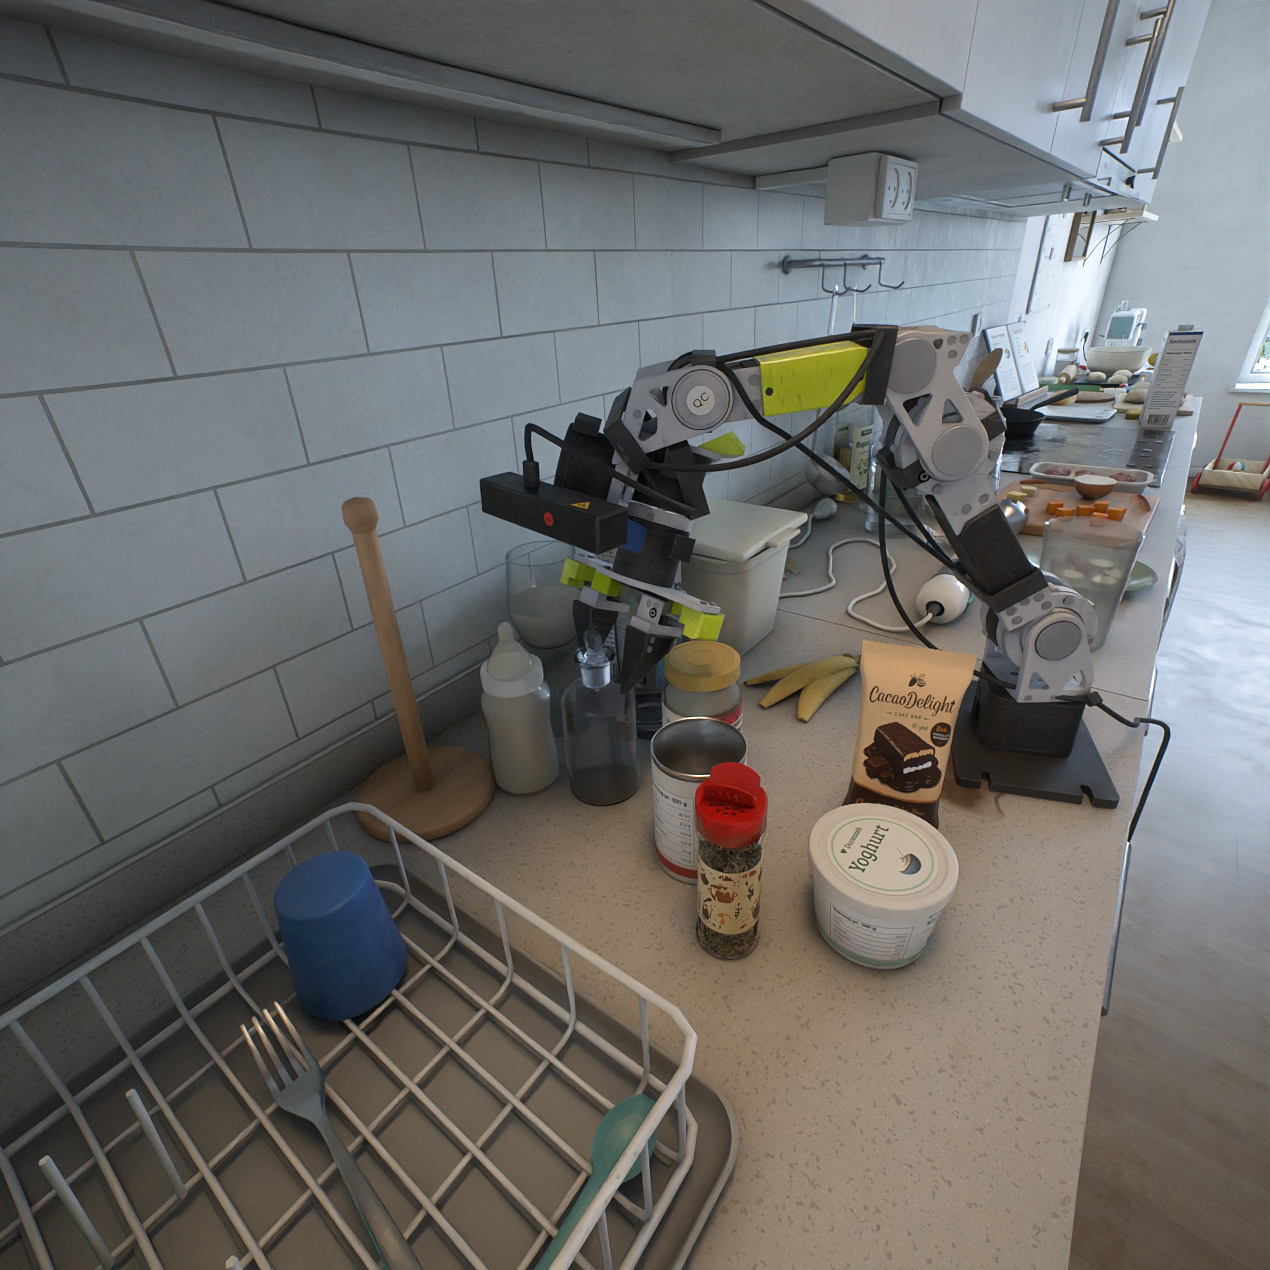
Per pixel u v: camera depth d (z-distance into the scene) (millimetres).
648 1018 436
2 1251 347
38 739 448
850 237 1236
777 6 390
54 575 433
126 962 492
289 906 396
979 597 599
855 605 957
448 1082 401
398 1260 313
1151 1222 1064
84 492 435
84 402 424
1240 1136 1162
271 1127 369
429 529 655
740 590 780
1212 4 3725
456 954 479
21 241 387
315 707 604
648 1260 326
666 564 561
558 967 472
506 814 612
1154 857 1684
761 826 422
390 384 585
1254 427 4237
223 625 523
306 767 607
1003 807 590
